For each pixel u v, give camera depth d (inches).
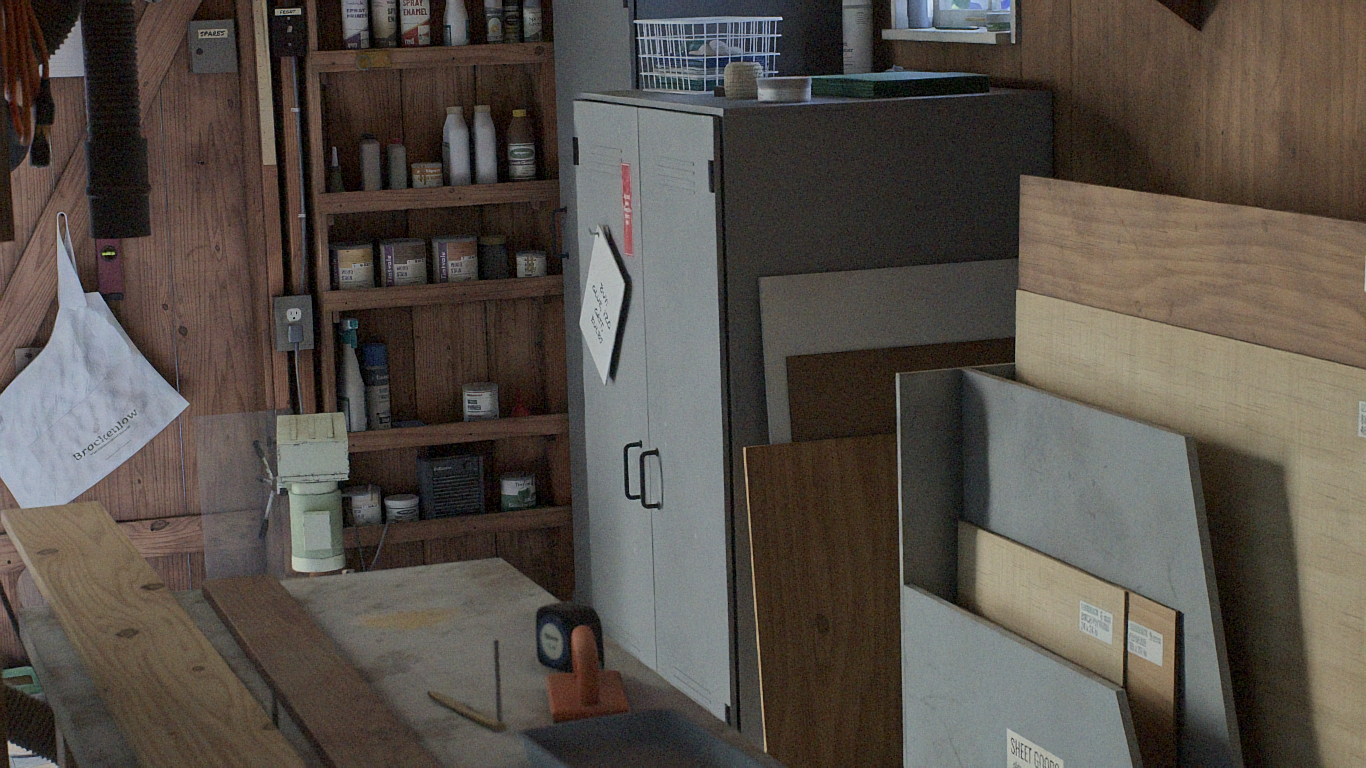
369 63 244.46
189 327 250.05
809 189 196.32
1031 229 184.27
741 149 194.12
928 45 222.52
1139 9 188.59
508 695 111.49
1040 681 167.74
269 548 253.24
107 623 123.13
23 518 148.01
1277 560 156.10
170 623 122.74
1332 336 149.85
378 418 252.87
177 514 252.09
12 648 248.65
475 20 253.83
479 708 109.67
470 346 258.07
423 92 253.10
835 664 197.23
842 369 197.49
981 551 184.06
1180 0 180.08
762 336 196.03
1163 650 161.22
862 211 197.98
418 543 259.04
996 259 202.19
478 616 125.30
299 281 248.06
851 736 197.76
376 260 253.81
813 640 196.63
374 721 105.57
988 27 209.40
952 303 200.56
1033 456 176.68
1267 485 156.70
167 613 124.70
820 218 196.93
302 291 247.35
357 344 254.31
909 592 186.15
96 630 121.87
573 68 244.39
